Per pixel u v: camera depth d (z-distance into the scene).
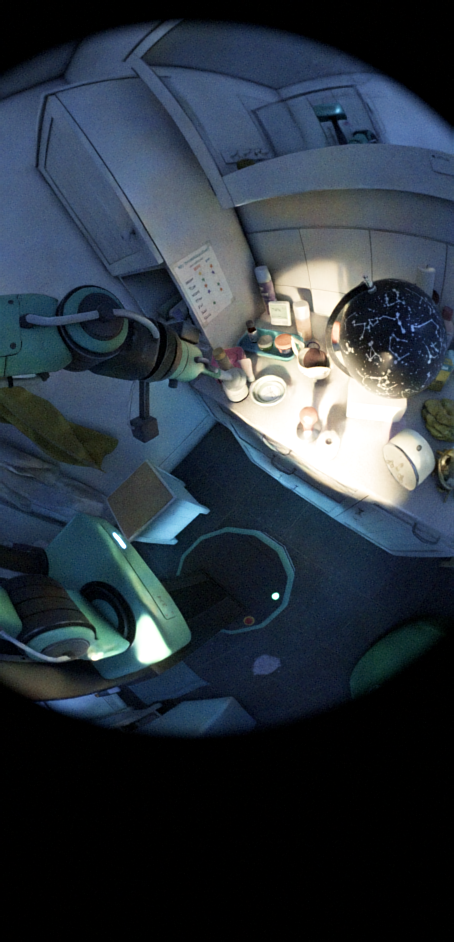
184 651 0.212
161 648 0.117
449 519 0.131
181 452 1.456
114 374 0.189
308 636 0.398
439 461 0.198
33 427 0.685
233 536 0.799
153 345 0.198
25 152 0.331
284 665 0.294
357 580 0.512
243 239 0.607
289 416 0.470
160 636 0.134
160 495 0.888
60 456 0.808
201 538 0.848
